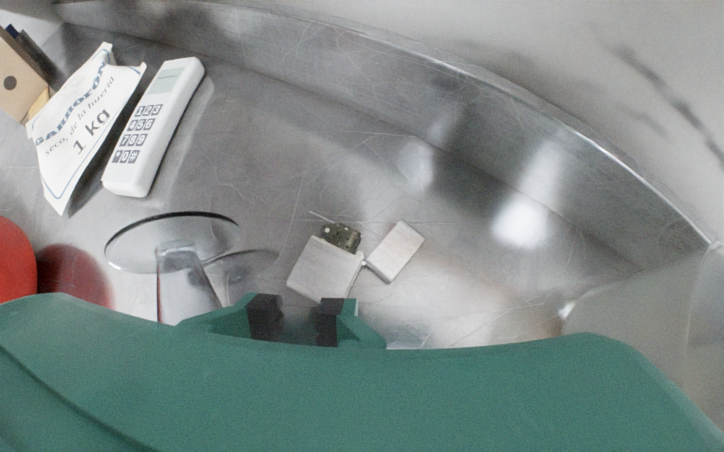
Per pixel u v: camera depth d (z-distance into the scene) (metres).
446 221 0.196
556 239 0.189
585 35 0.106
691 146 0.101
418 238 0.178
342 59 0.185
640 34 0.083
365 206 0.200
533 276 0.180
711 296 0.127
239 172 0.212
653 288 0.169
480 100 0.154
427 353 0.058
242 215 0.199
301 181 0.208
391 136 0.222
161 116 0.208
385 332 0.169
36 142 0.185
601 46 0.104
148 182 0.201
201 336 0.060
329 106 0.234
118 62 0.288
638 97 0.110
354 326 0.084
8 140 0.260
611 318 0.164
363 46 0.165
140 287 0.178
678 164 0.117
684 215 0.111
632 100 0.114
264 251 0.189
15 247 0.132
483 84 0.143
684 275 0.141
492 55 0.154
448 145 0.208
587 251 0.185
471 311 0.173
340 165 0.213
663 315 0.159
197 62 0.238
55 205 0.192
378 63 0.172
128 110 0.247
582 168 0.147
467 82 0.148
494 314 0.171
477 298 0.176
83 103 0.215
